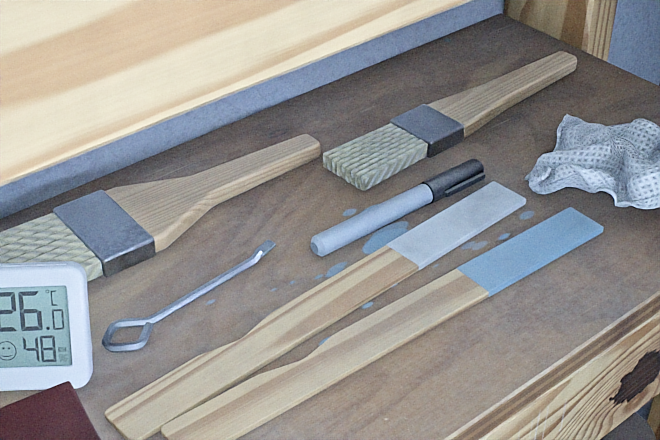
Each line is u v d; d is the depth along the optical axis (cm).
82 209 65.0
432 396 54.5
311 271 62.5
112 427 52.6
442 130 72.4
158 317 58.7
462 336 58.1
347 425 52.8
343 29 34.2
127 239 62.6
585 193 69.0
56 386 47.8
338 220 66.5
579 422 62.5
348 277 61.4
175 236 64.3
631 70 110.0
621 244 64.7
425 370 56.0
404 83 80.5
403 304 59.6
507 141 74.0
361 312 59.6
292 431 52.5
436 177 67.7
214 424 52.3
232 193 67.9
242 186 68.2
